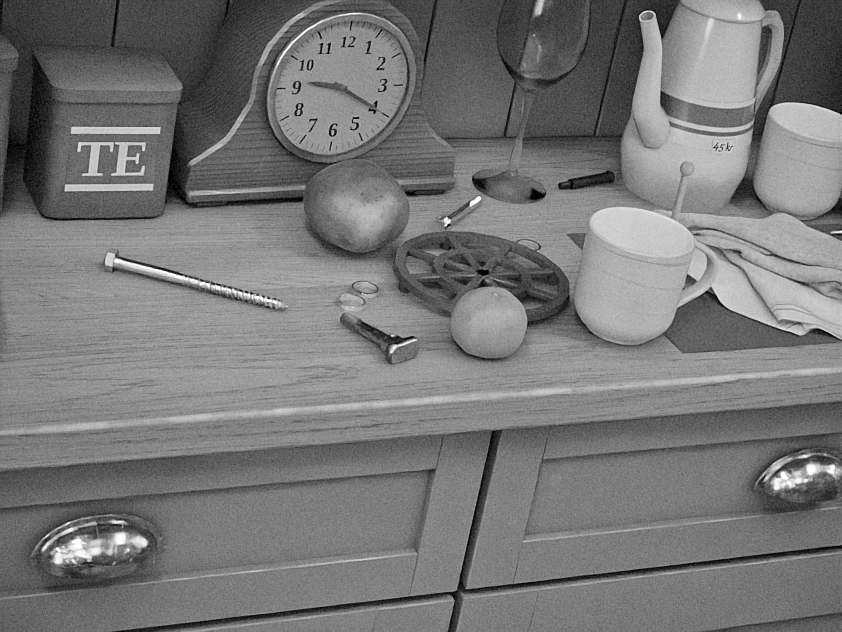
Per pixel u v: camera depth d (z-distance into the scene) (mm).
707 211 1996
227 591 1642
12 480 1509
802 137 1965
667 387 1691
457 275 1757
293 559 1664
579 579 1804
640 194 1997
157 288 1674
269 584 1656
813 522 1880
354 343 1652
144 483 1558
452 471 1676
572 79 2065
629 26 2062
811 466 1822
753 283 1847
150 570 1611
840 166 1985
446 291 1758
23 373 1526
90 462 1499
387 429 1594
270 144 1818
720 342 1763
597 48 2059
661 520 1812
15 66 1666
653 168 1971
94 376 1540
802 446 1838
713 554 1848
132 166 1743
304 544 1661
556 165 2031
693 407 1714
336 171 1770
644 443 1747
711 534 1834
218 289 1675
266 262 1746
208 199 1807
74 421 1482
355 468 1634
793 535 1878
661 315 1710
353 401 1574
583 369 1681
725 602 1885
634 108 1932
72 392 1515
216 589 1637
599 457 1745
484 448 1677
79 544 1541
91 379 1536
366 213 1741
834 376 1763
